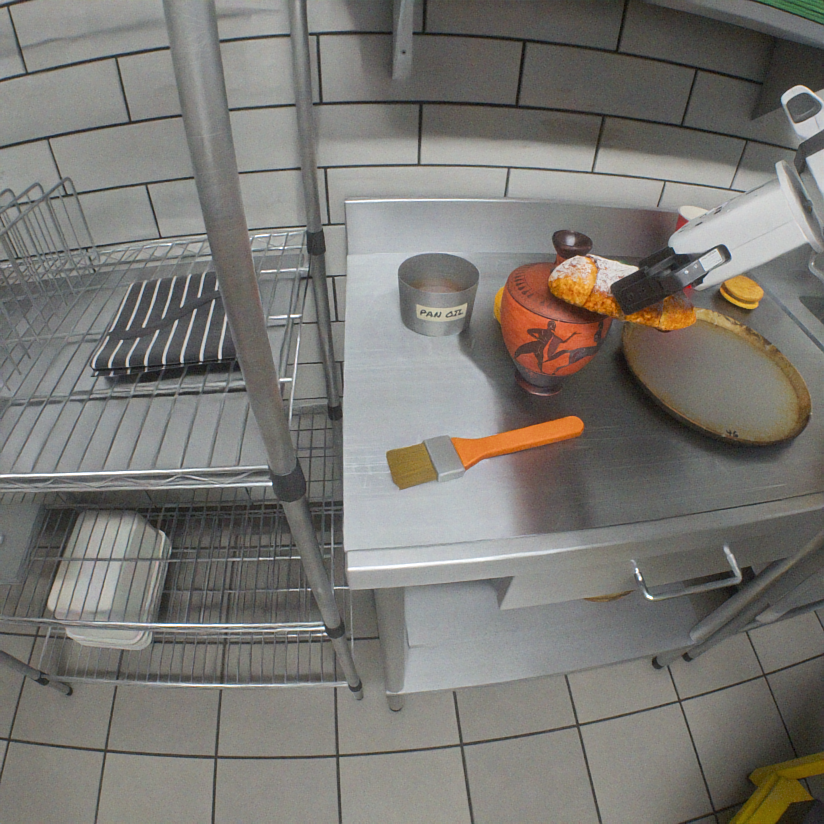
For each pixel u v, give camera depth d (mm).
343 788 963
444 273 706
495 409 576
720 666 1169
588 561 474
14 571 696
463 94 667
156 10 517
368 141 706
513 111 692
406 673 964
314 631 1236
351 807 934
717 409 589
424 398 584
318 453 1226
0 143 592
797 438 562
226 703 1080
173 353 512
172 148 665
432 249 837
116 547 1010
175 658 1145
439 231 813
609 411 582
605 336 513
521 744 1048
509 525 467
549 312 483
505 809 940
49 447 473
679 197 816
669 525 469
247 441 495
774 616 978
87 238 742
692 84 665
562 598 558
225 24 550
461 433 548
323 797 946
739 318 757
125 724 1007
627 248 868
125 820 850
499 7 576
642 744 1037
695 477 513
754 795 834
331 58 608
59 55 527
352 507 474
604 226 831
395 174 751
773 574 769
